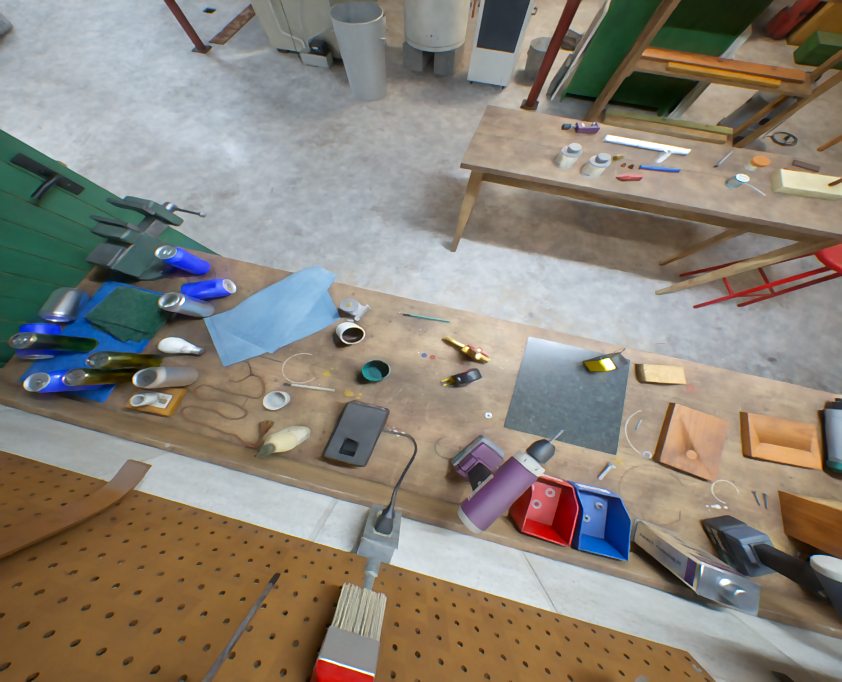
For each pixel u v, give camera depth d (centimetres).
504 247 188.8
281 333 75.6
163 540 33.8
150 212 72.2
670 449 65.8
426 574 41.3
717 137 204.7
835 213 97.0
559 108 235.8
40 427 56.2
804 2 248.8
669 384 72.7
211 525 38.2
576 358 74.5
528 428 68.5
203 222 193.0
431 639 29.5
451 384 72.1
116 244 72.5
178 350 70.4
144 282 80.9
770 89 165.7
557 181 100.8
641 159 104.5
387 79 246.0
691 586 47.7
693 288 180.0
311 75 246.7
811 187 96.8
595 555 55.3
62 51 254.2
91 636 22.8
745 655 40.6
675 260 176.4
